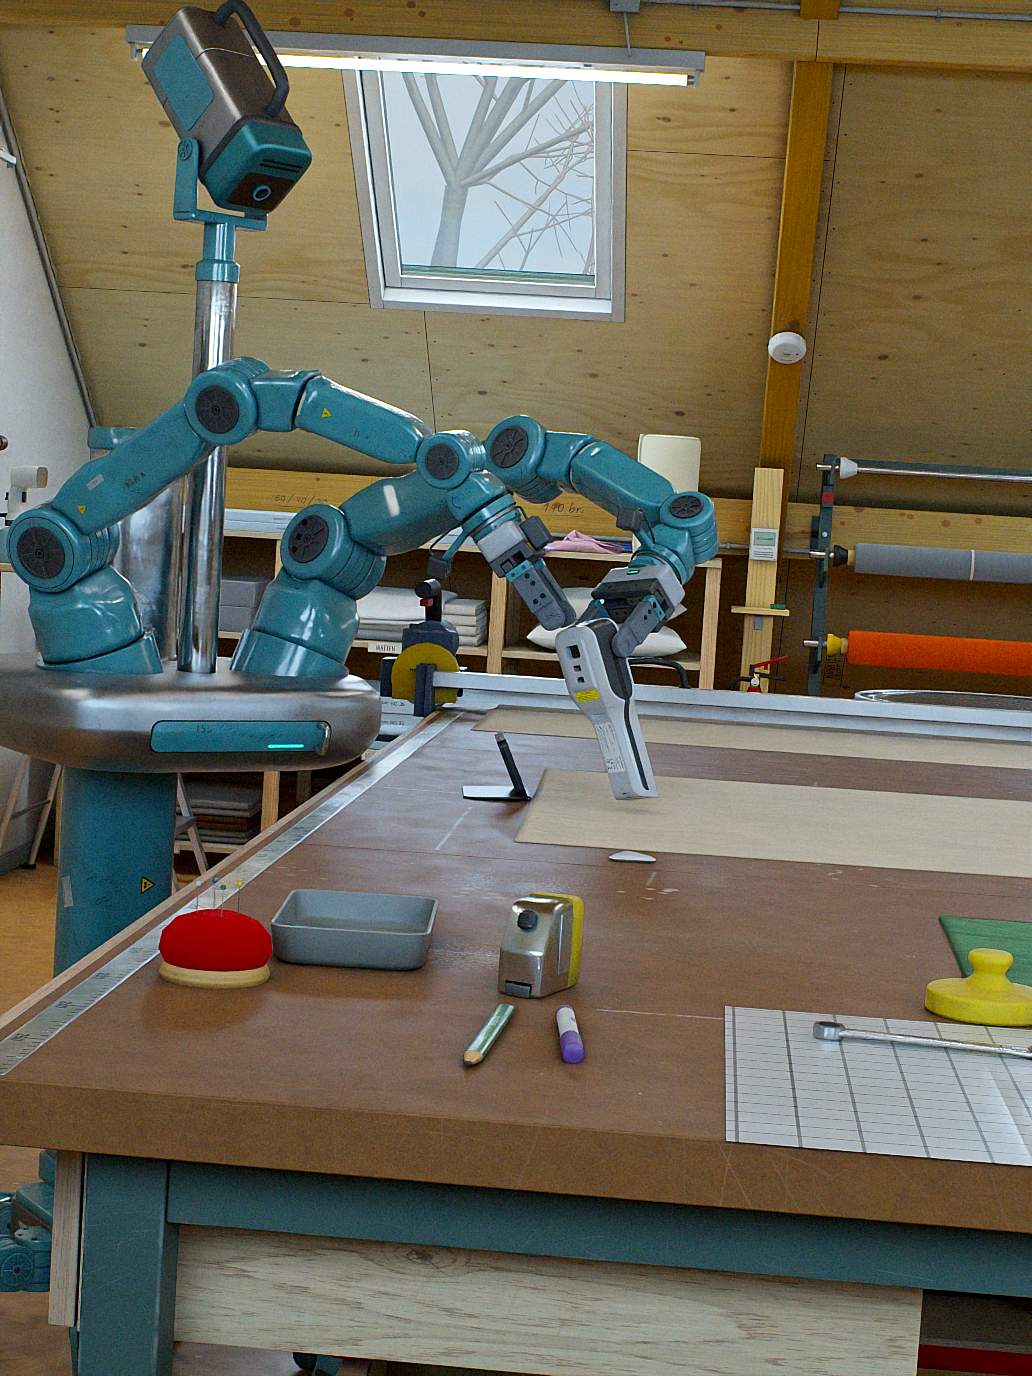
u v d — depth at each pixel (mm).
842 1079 1530
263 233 7278
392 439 2784
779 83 6555
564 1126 1377
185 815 7446
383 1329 1538
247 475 8236
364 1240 1535
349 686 3145
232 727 3018
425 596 3867
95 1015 1581
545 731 3705
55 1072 1424
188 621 3117
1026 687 8977
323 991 1701
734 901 2208
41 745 2984
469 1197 1455
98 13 6322
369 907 1947
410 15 6254
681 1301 1520
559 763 3276
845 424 7772
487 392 7818
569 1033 1557
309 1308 1541
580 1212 1450
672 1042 1609
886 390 7608
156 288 7544
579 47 6229
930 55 6151
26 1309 3591
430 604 3911
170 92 3079
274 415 2823
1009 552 8040
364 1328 1539
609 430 7923
